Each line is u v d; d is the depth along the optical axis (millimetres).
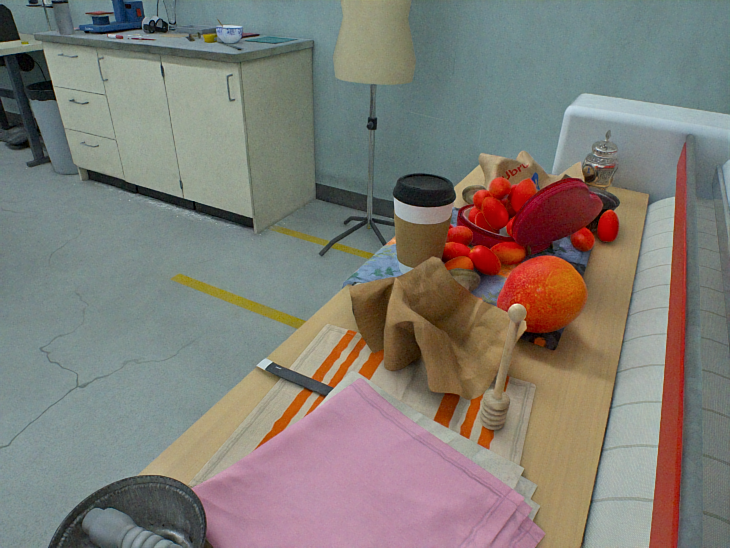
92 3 3277
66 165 3322
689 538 210
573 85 2139
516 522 320
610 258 630
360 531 309
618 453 368
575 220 569
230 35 2396
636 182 819
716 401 386
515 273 475
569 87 2150
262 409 404
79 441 1518
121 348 1888
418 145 2619
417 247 538
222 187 2629
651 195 816
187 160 2666
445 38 2307
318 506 323
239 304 2148
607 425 404
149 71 2507
